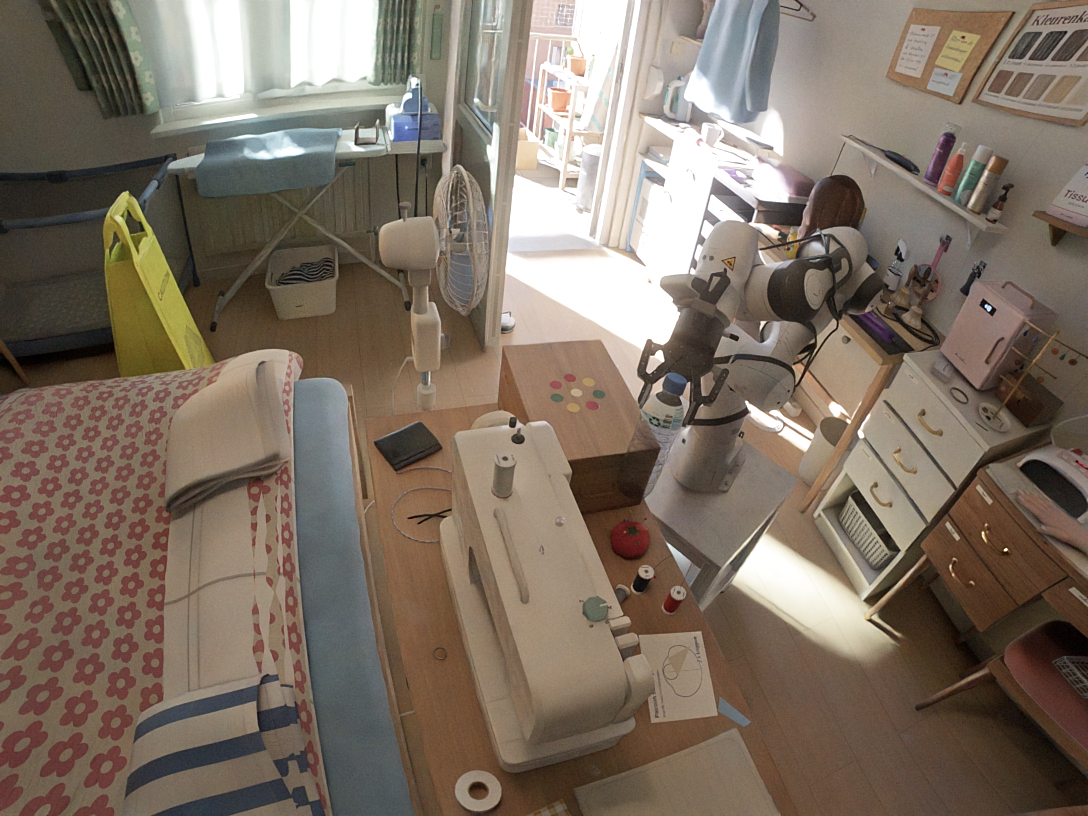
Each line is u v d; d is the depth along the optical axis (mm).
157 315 1550
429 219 1077
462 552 814
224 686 712
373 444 1088
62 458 1098
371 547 1760
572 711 507
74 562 938
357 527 1223
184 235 2497
